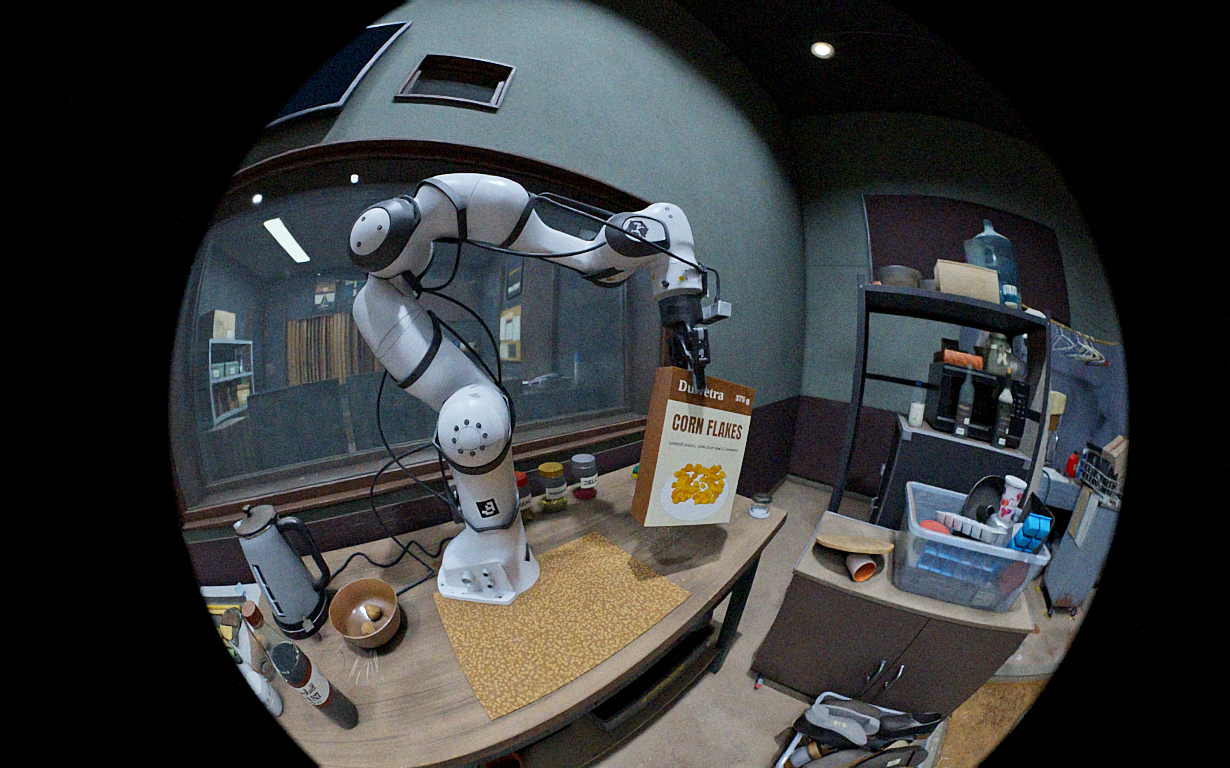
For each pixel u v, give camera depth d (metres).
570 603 0.456
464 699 0.219
